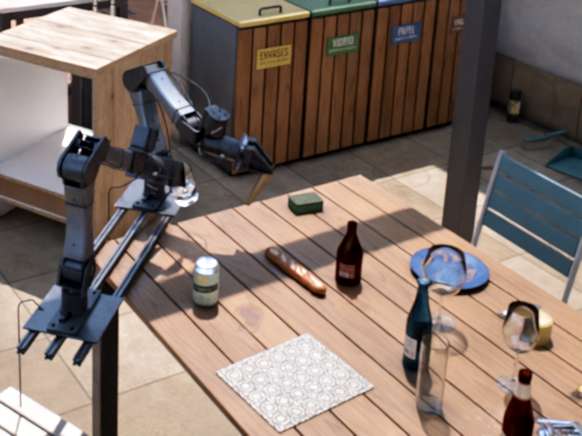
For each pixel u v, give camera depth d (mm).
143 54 4130
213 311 2490
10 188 4267
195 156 5080
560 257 3007
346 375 2257
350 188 3157
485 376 2274
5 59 4273
